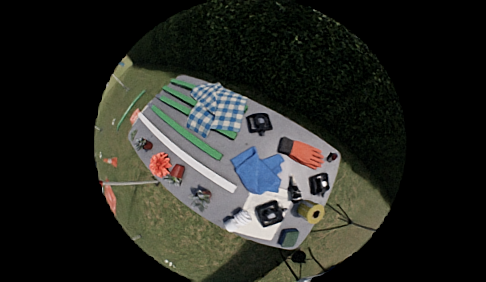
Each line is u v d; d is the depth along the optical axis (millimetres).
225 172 354
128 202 689
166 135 374
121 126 1044
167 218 786
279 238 286
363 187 1088
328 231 857
